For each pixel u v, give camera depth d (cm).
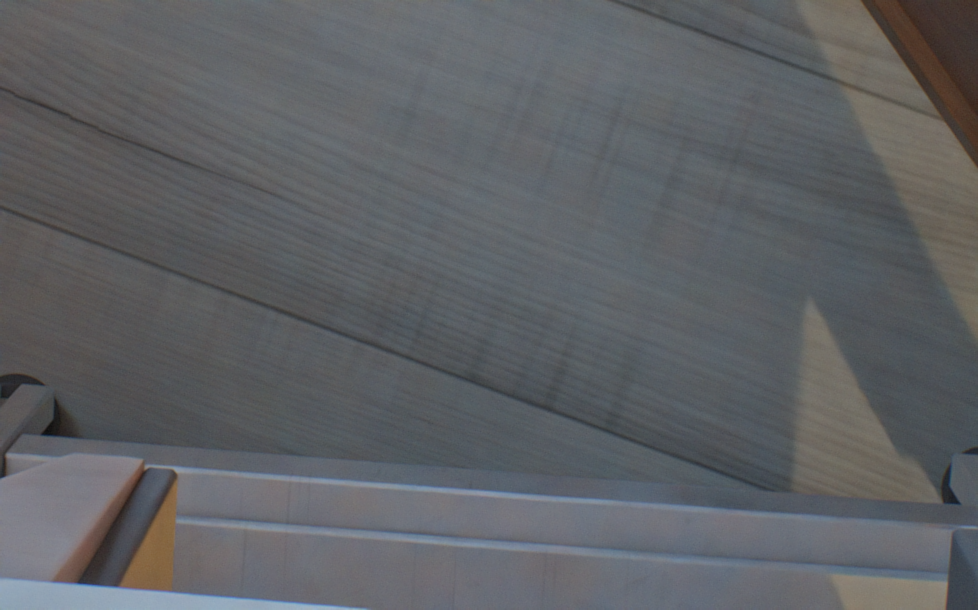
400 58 116.7
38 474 14.5
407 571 103.0
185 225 118.0
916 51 101.8
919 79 105.3
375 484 104.1
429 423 117.7
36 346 118.9
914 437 115.9
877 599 101.5
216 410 118.4
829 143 115.3
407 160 116.9
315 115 117.2
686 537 103.1
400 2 116.5
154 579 14.3
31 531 13.1
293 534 103.3
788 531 102.7
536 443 117.3
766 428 116.4
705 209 116.0
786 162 115.6
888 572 101.7
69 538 13.0
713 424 116.6
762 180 115.7
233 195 117.7
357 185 117.2
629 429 116.9
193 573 103.7
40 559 12.5
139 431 118.8
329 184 117.3
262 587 103.5
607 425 117.0
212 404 118.4
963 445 115.7
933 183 115.1
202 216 117.9
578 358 116.9
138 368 118.6
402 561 103.0
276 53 117.1
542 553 102.5
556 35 116.0
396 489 103.9
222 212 117.8
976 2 76.5
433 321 117.3
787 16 115.1
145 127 117.8
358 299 117.5
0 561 12.4
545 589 102.6
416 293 117.3
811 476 116.4
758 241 115.9
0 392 116.9
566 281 116.7
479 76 116.4
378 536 103.1
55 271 118.6
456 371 117.4
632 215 116.3
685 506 103.2
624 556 102.3
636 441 116.9
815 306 115.9
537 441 117.3
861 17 114.9
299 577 103.4
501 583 102.7
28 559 12.5
